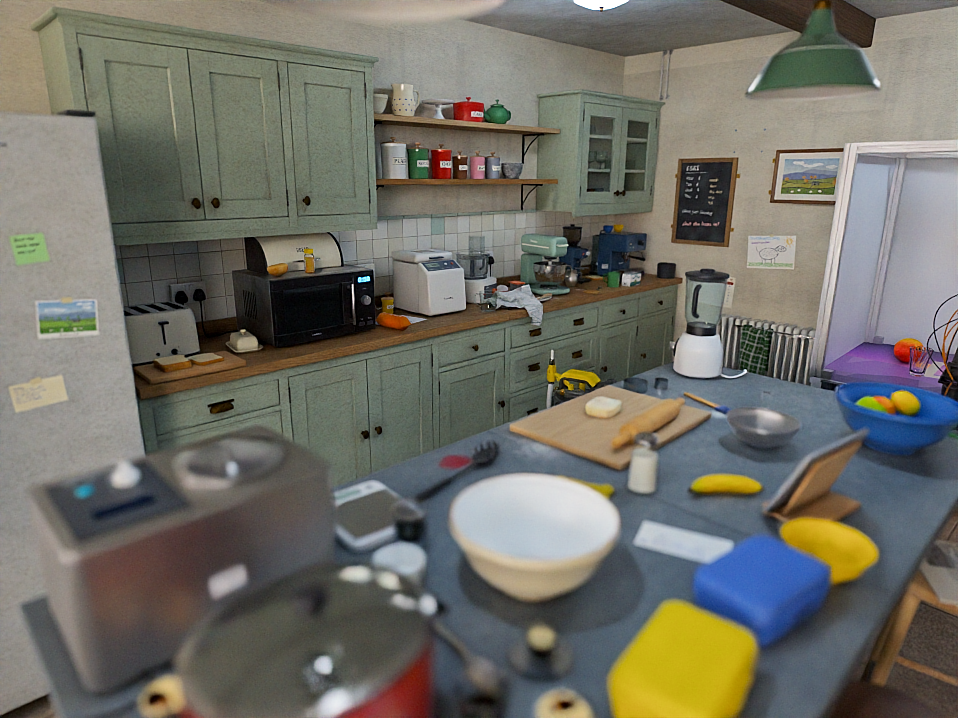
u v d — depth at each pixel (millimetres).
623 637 979
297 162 2649
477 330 3224
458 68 3546
